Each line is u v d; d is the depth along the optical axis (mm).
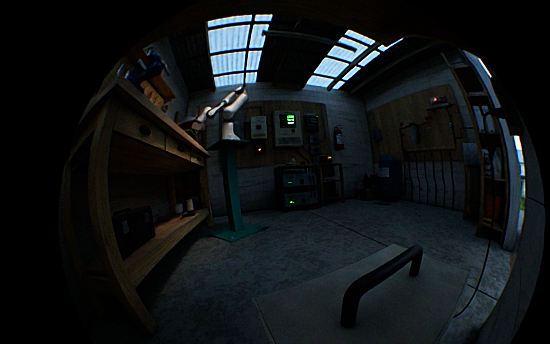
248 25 670
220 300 552
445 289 124
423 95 1428
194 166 1329
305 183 2257
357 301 112
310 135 2547
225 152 1298
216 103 1983
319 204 2380
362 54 1309
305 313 144
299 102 2412
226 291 616
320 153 2669
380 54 1258
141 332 245
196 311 464
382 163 2396
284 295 175
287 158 2586
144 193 979
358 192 2829
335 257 879
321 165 2596
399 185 2410
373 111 2650
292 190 2745
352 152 2954
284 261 885
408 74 1445
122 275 237
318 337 112
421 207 1905
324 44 1225
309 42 1185
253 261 902
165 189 1445
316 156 2731
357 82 2286
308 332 119
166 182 1469
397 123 2210
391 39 186
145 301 424
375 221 1473
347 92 2645
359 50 1271
